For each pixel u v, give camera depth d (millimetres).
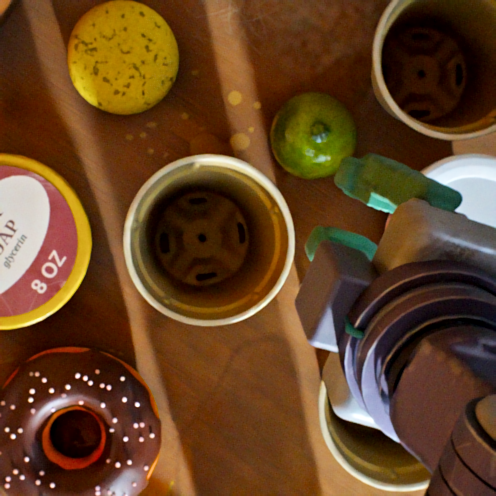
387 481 615
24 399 639
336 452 609
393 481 616
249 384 690
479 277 401
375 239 694
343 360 411
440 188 448
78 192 679
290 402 692
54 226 641
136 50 645
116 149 680
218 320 602
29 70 675
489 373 361
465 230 415
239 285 652
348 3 690
